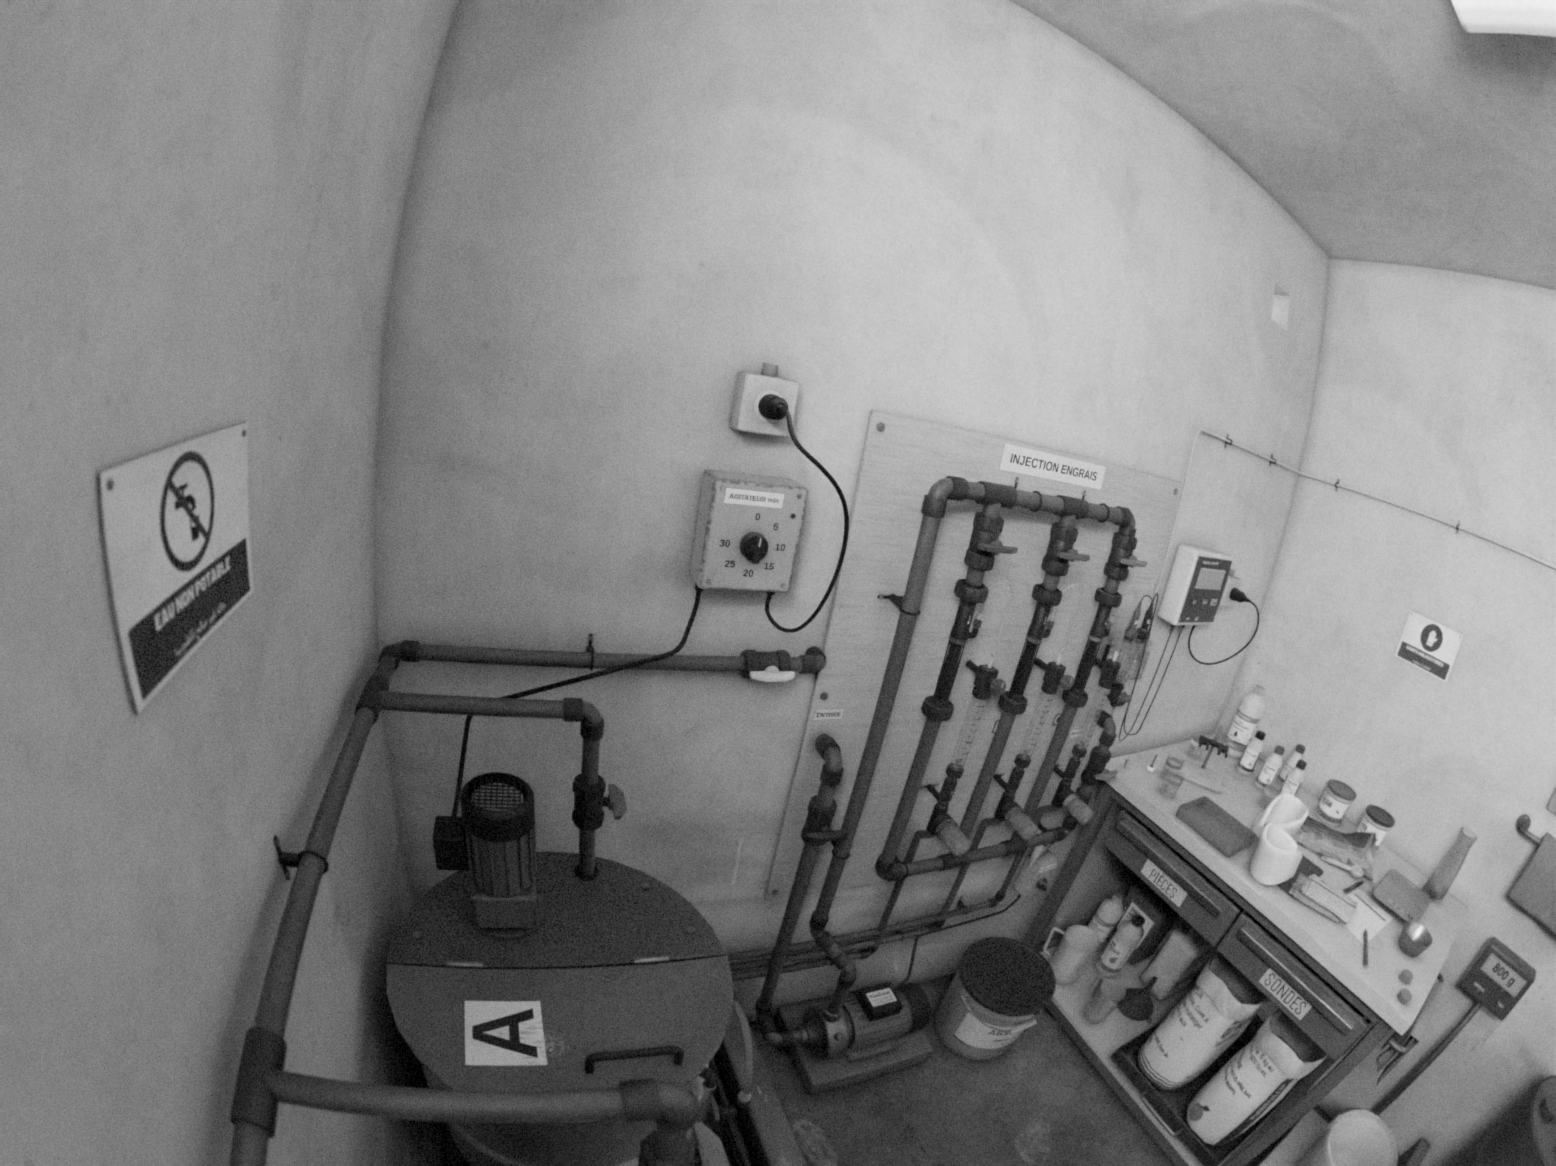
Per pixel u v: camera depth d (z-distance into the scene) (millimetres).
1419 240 922
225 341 329
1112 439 1226
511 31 668
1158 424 1262
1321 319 1405
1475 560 959
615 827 1138
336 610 671
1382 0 348
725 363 936
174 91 175
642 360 897
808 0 770
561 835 1108
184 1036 207
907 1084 1318
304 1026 402
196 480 312
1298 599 1549
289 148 340
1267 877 1011
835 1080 1273
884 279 968
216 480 341
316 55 319
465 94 685
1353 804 1250
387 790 922
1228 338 1269
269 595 462
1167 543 1391
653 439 940
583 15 690
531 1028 622
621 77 744
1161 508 1328
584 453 914
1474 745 897
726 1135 1120
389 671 798
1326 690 1416
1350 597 1367
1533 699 733
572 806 1095
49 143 102
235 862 350
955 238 980
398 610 891
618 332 873
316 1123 347
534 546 933
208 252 275
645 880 932
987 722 1341
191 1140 160
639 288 862
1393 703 1183
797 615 1112
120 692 228
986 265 1013
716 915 1300
